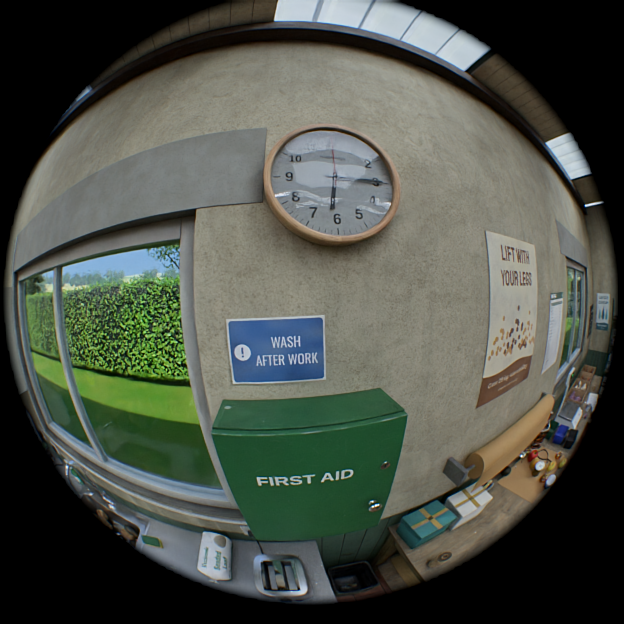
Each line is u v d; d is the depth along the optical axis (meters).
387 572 0.436
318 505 0.385
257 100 0.482
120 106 0.387
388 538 0.578
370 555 0.625
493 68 0.306
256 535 0.367
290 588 0.184
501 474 0.629
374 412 0.427
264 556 0.342
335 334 0.532
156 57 0.303
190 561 0.246
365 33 0.410
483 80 0.476
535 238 0.660
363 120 0.526
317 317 0.518
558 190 0.779
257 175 0.492
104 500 0.313
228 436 0.354
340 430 0.382
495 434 0.662
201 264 0.485
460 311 0.583
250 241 0.499
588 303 0.993
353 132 0.475
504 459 0.488
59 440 0.367
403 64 0.546
